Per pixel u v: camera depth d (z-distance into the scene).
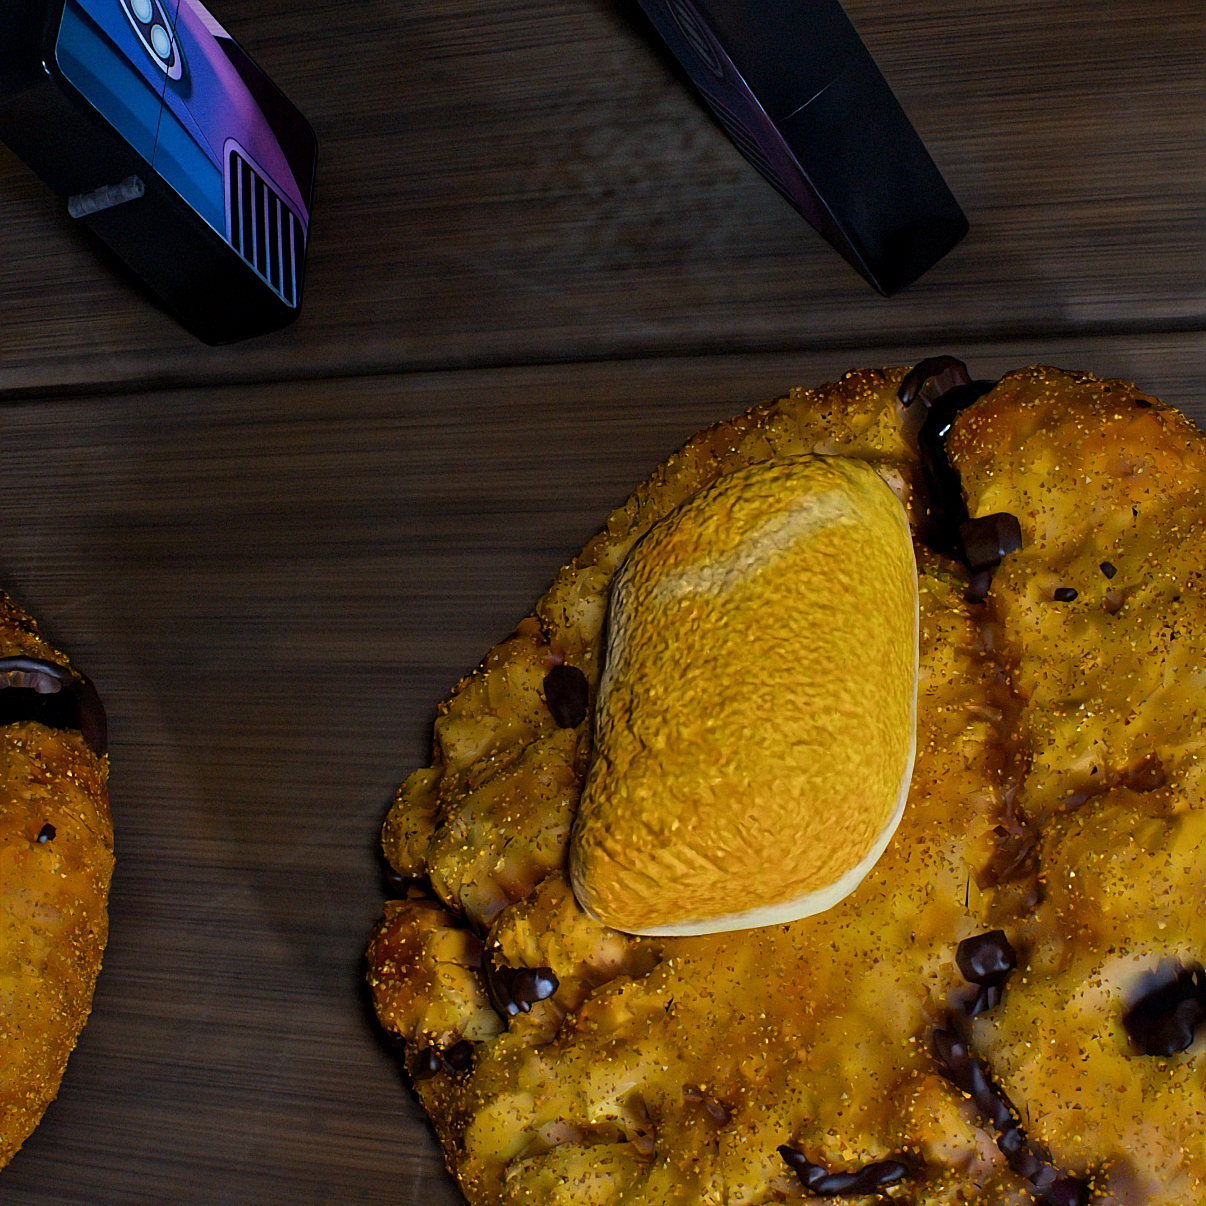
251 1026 0.274
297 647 0.296
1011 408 0.244
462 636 0.286
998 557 0.239
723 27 0.242
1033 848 0.226
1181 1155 0.207
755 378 0.285
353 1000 0.270
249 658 0.298
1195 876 0.216
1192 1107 0.207
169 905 0.287
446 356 0.309
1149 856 0.216
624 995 0.233
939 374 0.257
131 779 0.298
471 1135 0.235
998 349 0.273
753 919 0.226
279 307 0.315
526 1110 0.234
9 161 0.362
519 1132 0.233
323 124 0.336
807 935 0.228
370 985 0.248
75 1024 0.279
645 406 0.290
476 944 0.247
